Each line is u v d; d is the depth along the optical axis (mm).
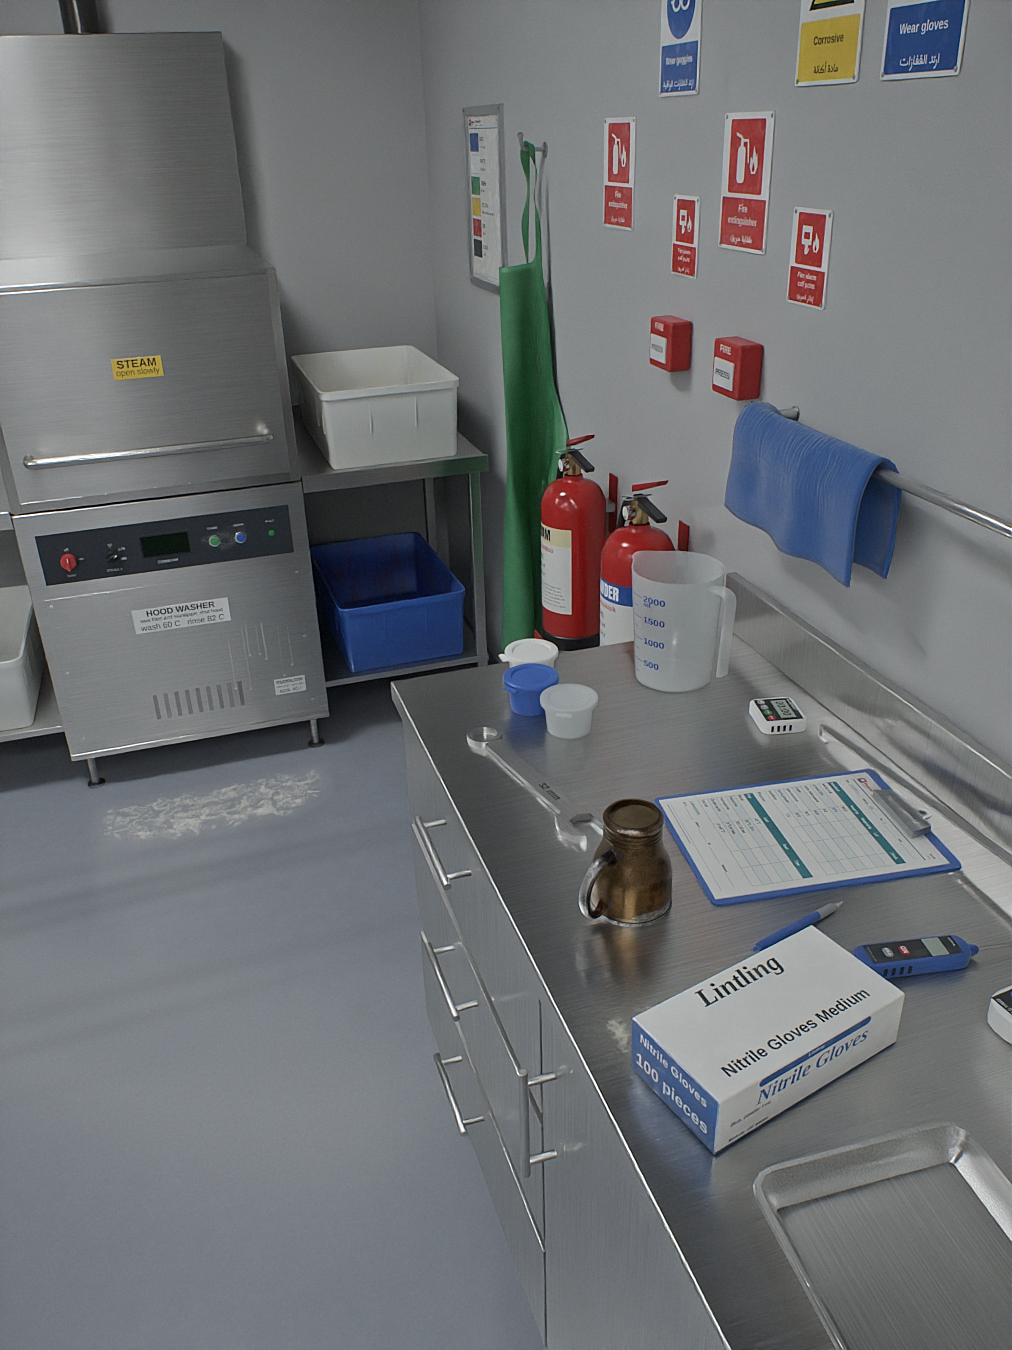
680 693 1704
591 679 1756
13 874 2820
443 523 3988
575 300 2439
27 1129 2088
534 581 2966
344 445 2999
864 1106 984
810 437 1489
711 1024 993
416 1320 1728
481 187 2935
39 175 3043
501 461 3199
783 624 1726
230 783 3184
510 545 2797
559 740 1587
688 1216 891
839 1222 880
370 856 2843
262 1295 1774
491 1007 1494
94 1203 1937
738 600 1856
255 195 3327
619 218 2141
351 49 3235
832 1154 905
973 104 1212
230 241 3267
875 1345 790
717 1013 1005
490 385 3177
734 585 1861
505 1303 1749
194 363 2727
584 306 2395
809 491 1482
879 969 1119
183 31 3086
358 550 3756
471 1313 1736
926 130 1290
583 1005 1109
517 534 2772
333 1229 1878
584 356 2444
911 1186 907
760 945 1168
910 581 1464
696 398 1964
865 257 1439
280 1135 2059
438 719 1654
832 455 1438
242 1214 1909
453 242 3299
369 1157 2008
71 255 3153
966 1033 1058
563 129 2341
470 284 3201
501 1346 1687
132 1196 1948
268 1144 2041
